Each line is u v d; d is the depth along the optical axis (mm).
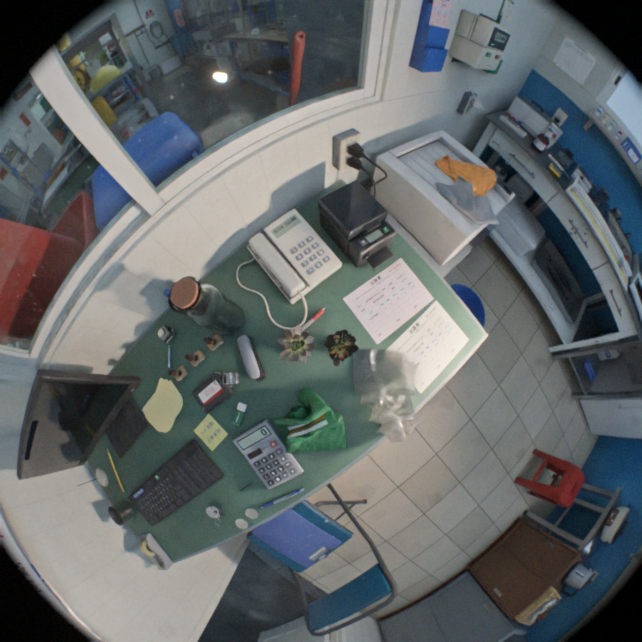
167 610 292
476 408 1298
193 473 541
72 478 434
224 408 597
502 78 534
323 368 619
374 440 584
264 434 566
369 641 643
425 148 660
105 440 560
